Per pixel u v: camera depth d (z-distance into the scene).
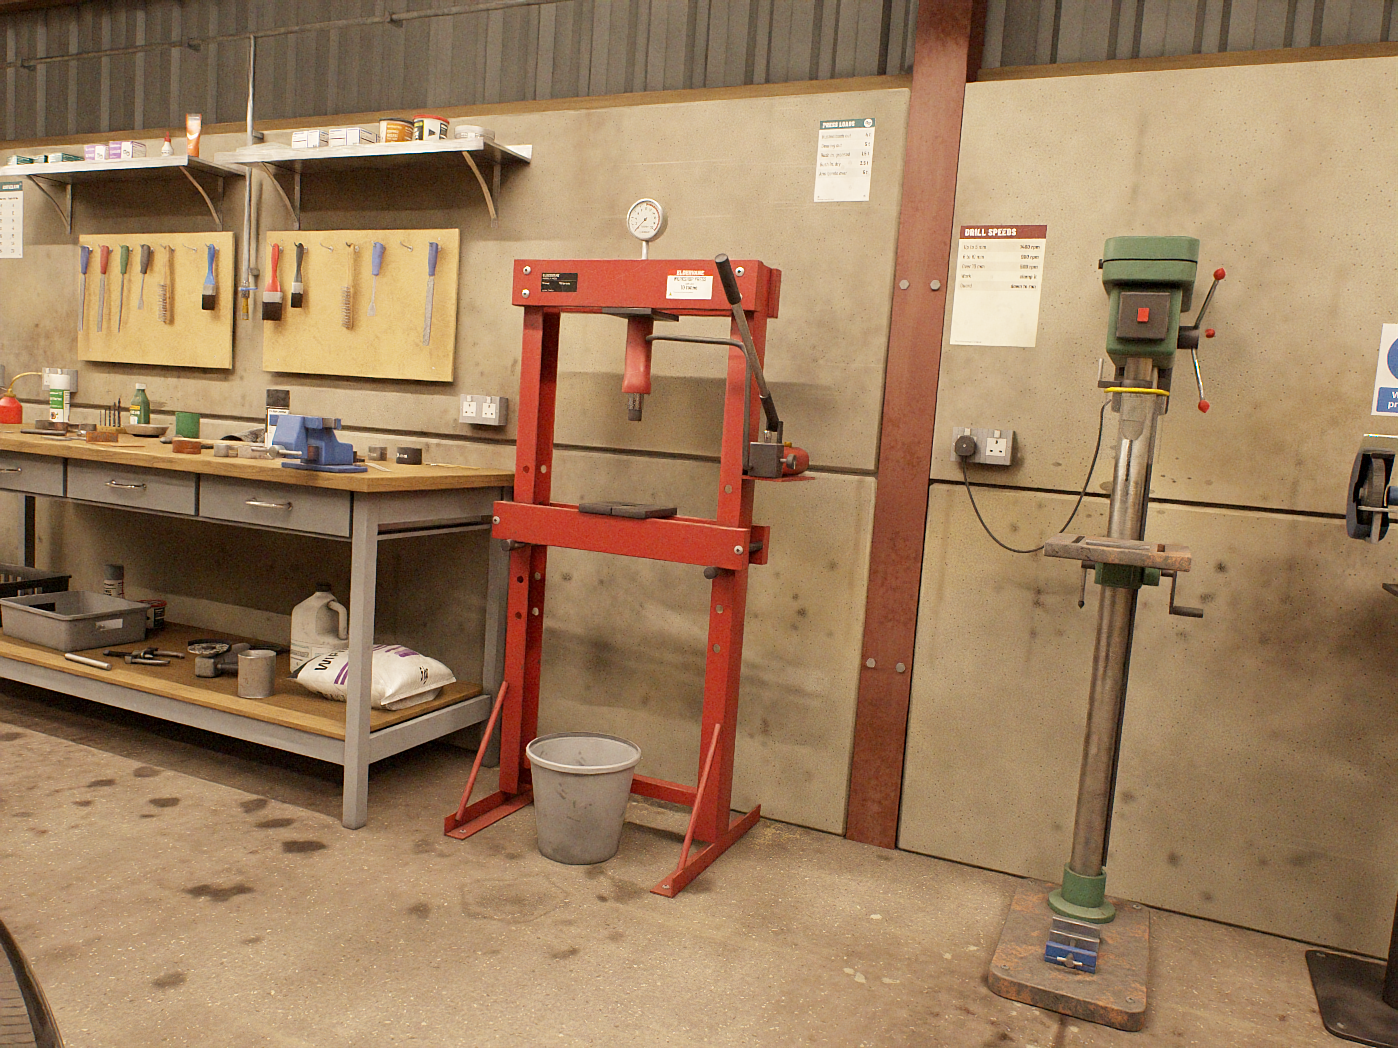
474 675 3.338
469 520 3.080
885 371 2.739
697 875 2.554
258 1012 1.864
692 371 2.958
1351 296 2.294
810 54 2.965
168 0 3.979
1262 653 2.411
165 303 3.708
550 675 3.220
